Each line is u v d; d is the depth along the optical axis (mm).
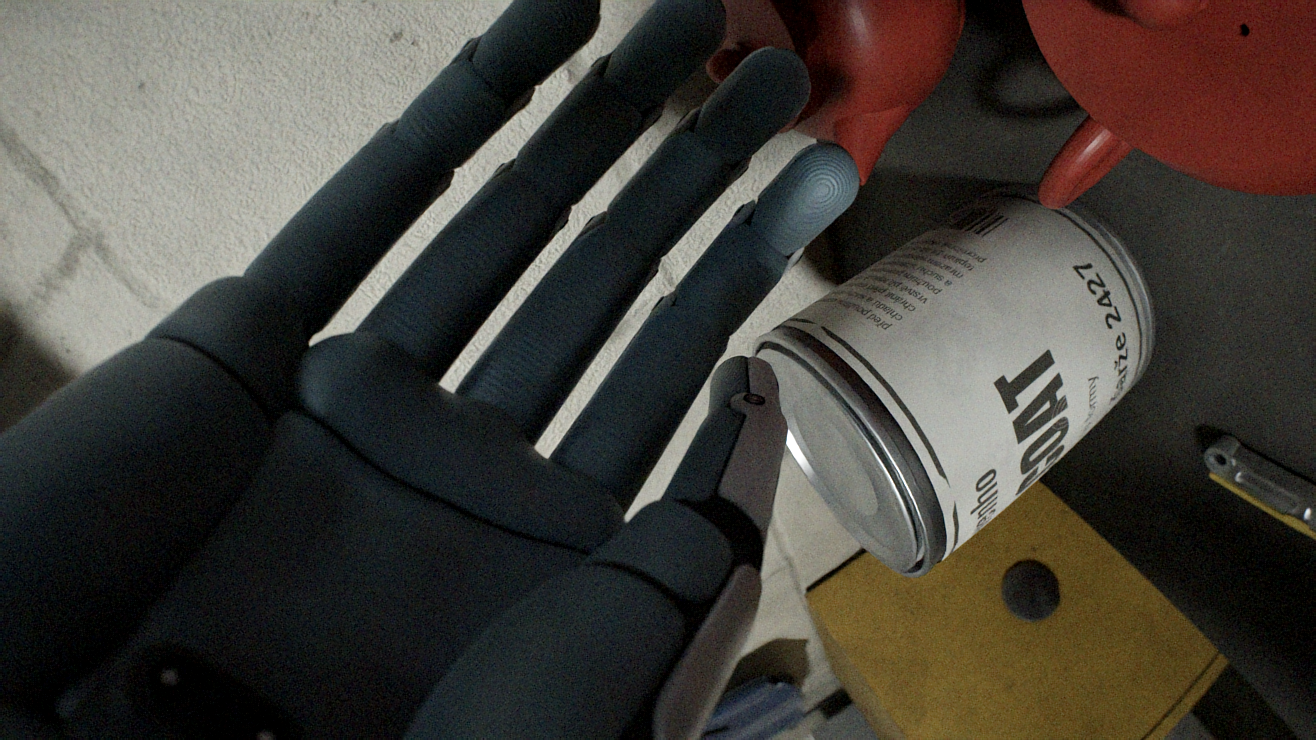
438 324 78
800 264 362
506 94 73
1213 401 135
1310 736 110
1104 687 455
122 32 135
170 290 204
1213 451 134
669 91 82
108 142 155
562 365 90
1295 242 85
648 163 96
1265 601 132
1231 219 102
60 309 178
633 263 99
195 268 205
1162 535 184
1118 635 482
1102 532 228
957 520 145
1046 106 145
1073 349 141
